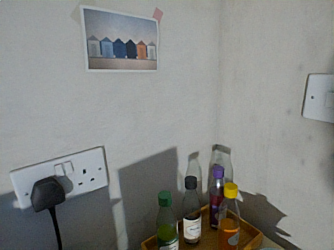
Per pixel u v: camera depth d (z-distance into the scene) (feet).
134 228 1.638
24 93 0.996
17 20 0.919
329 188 1.322
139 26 1.258
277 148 1.545
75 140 1.198
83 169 1.238
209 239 1.660
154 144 1.567
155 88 1.457
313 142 1.336
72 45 1.075
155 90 1.461
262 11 1.403
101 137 1.293
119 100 1.310
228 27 1.641
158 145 1.594
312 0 1.169
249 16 1.483
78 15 1.057
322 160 1.317
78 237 1.352
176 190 1.842
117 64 1.230
